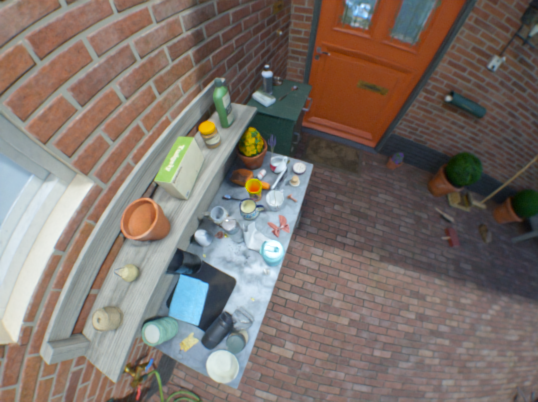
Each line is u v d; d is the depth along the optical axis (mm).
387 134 1978
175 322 684
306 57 1554
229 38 698
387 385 1143
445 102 1351
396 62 1329
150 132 525
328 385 1177
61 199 370
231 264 825
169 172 510
